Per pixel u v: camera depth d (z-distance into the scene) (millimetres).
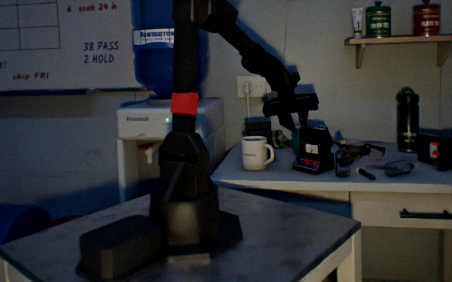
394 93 1480
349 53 1495
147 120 1263
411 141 1327
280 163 1248
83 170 1715
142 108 1277
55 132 1722
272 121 1564
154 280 570
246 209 831
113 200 1704
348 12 1483
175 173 687
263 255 633
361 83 1497
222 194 929
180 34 710
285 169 1179
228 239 674
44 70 1691
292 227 735
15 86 1719
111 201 1706
